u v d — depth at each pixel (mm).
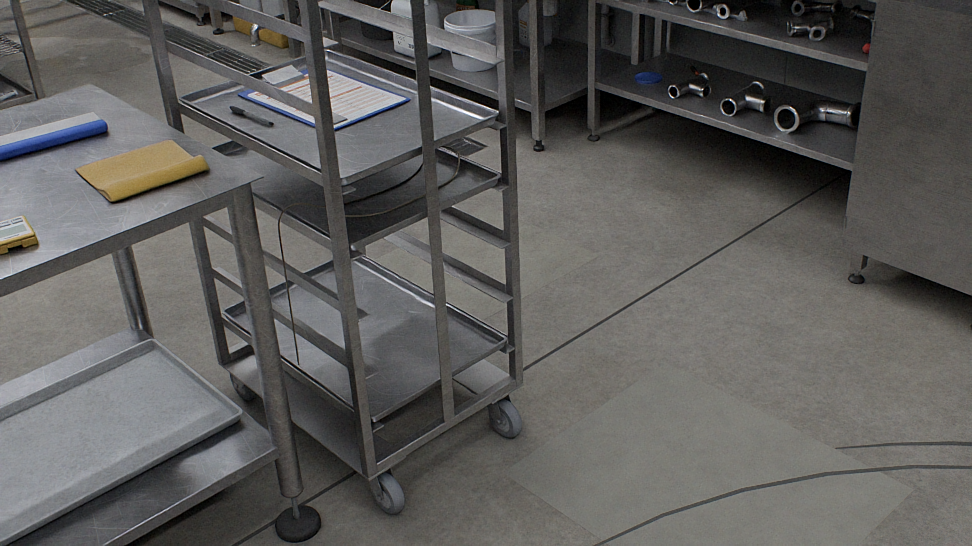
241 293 2480
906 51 2694
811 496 2387
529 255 3351
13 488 2149
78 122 2156
